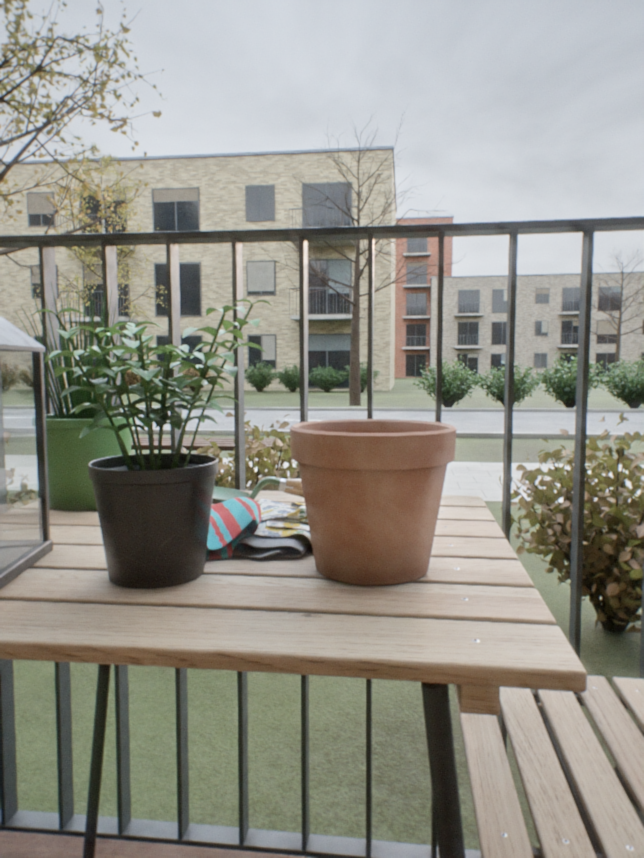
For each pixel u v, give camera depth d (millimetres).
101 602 512
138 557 530
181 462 620
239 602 505
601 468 2079
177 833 1126
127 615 480
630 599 1899
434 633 446
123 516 524
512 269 961
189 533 543
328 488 534
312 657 412
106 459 588
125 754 1133
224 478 2162
